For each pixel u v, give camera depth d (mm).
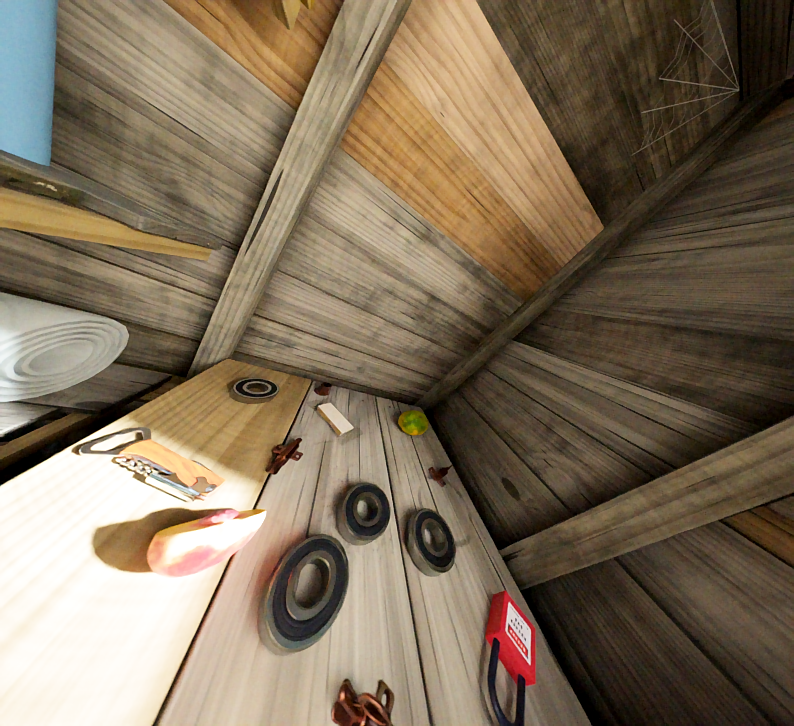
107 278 322
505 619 201
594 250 445
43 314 225
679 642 185
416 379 615
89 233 165
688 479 205
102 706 101
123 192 278
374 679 145
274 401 351
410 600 196
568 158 370
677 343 293
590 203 426
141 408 237
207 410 275
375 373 566
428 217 375
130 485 175
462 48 266
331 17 232
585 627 230
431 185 346
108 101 231
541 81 303
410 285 437
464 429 512
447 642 180
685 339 289
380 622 171
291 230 323
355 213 345
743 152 360
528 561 263
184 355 421
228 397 312
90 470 172
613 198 428
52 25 146
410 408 587
